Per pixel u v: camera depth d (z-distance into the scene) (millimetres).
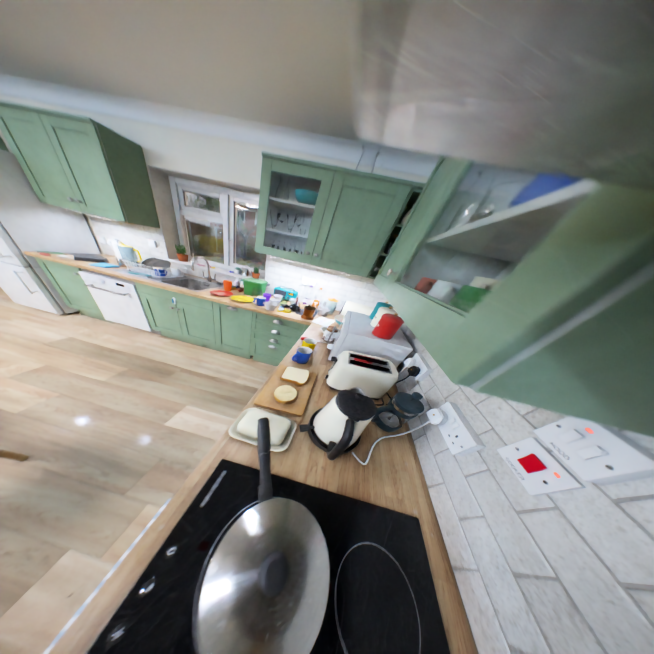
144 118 1346
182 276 1971
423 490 484
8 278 1813
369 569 335
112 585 272
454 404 514
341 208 1211
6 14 832
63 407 1172
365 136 84
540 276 133
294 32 651
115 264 1846
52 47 959
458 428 452
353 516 400
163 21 712
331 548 349
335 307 1854
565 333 122
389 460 541
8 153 1403
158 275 1717
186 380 1586
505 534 309
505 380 154
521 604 263
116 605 258
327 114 991
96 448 1011
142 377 1518
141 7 681
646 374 128
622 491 227
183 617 258
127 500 853
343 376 706
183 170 1502
